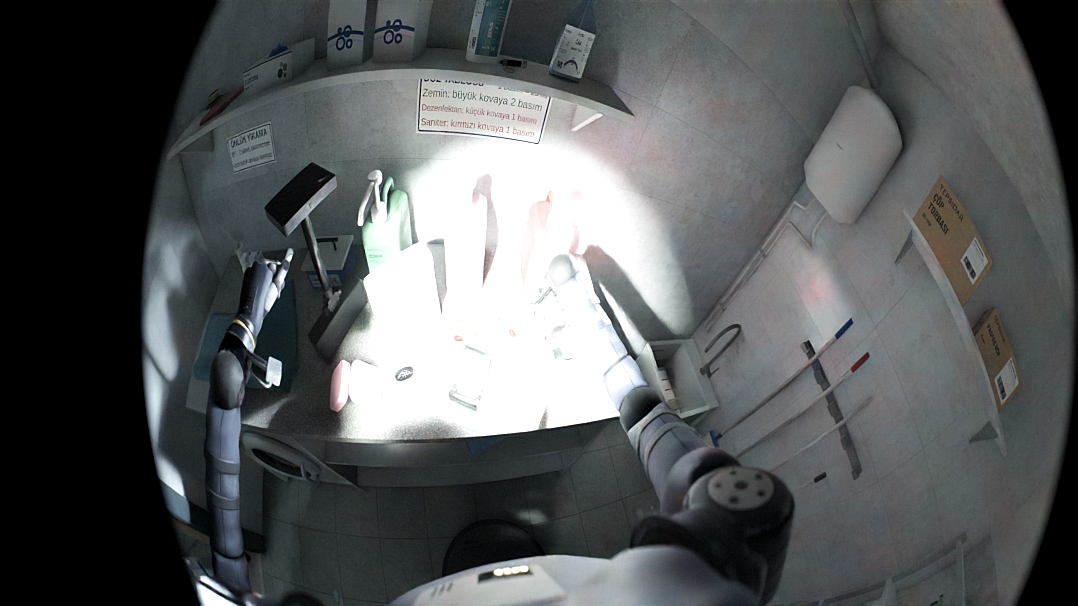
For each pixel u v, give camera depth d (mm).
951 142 408
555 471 1534
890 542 671
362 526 850
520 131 752
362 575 713
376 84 451
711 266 1603
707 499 204
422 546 983
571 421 799
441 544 1040
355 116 470
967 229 354
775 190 1283
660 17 604
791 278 1413
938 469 517
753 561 147
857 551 841
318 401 452
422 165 692
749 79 800
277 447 421
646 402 499
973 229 324
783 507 171
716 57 725
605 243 1220
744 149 1045
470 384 675
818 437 1211
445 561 845
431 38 453
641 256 1354
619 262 1335
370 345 617
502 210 933
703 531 164
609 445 1766
